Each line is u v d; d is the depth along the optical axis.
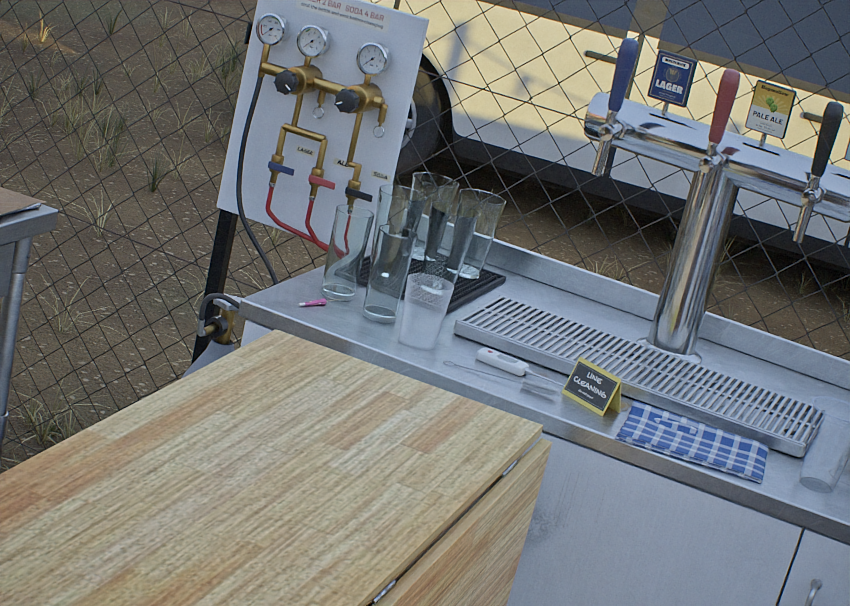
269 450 2.008
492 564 2.182
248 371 2.242
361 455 2.057
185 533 1.747
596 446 2.378
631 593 2.409
